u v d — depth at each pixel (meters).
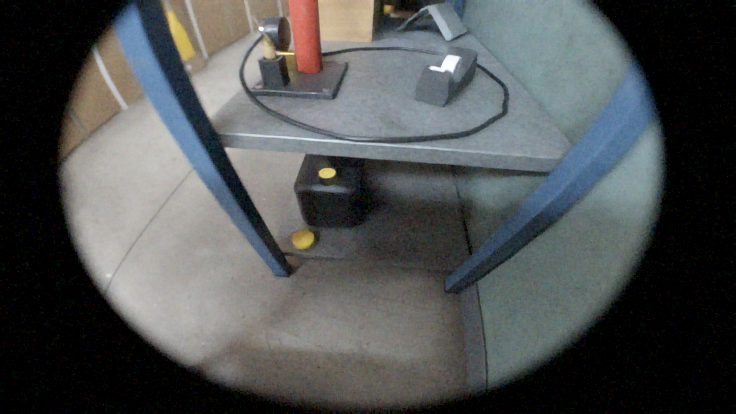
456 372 0.504
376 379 0.496
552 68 0.387
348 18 0.599
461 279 0.572
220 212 0.844
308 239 0.628
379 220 0.704
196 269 0.683
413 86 0.438
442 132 0.331
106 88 1.222
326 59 0.535
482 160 0.312
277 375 0.493
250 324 0.580
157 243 0.737
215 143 0.316
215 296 0.628
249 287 0.655
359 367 0.517
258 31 2.784
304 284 0.669
